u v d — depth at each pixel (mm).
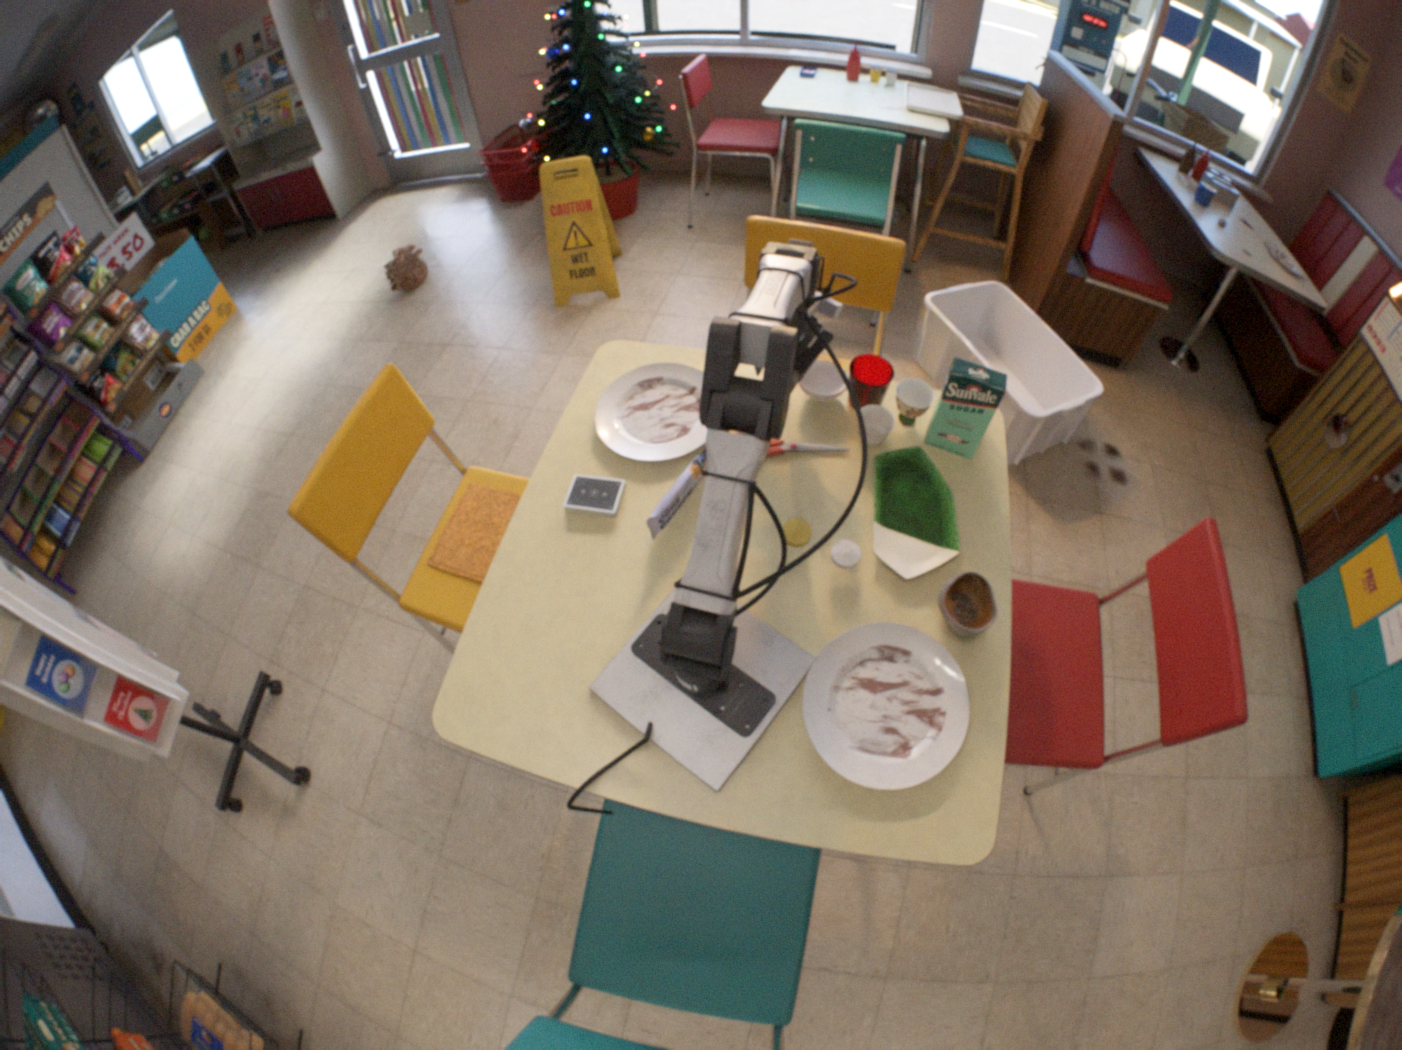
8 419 1072
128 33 1423
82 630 646
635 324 2199
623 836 853
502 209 2825
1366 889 780
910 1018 994
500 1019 975
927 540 828
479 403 1995
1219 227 1574
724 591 604
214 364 2301
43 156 934
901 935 1114
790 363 560
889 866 1209
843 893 1179
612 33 1849
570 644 760
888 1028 983
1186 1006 873
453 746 1356
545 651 754
